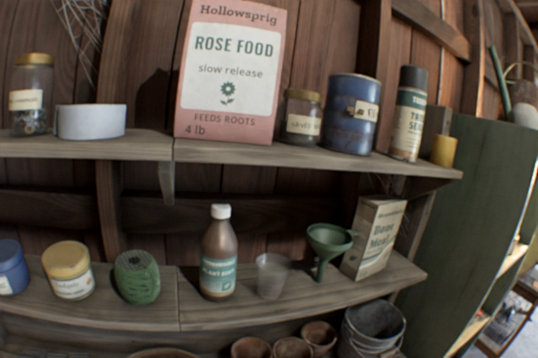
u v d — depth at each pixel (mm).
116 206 464
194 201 547
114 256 474
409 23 619
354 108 392
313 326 697
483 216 503
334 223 693
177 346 577
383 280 552
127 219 506
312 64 587
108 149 257
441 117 561
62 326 445
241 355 603
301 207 640
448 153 495
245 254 683
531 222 618
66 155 238
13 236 438
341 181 695
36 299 289
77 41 391
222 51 325
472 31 688
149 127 512
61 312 292
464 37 736
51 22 346
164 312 380
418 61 689
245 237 667
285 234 708
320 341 691
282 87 580
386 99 688
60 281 308
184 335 571
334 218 688
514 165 416
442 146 501
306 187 684
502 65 906
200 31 312
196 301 427
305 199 644
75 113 249
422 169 434
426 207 620
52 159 445
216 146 314
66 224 456
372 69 561
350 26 585
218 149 302
